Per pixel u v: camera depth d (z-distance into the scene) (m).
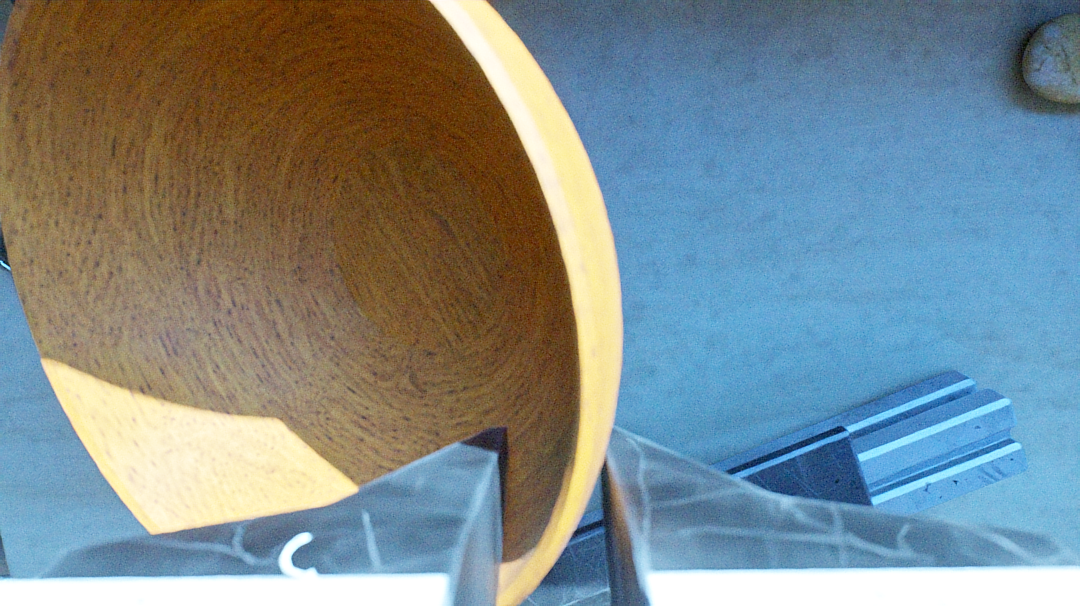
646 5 0.220
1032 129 0.236
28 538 0.259
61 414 0.247
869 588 0.050
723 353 0.252
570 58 0.223
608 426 0.084
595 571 0.226
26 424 0.247
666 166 0.234
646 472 0.084
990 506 0.274
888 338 0.253
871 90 0.230
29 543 0.259
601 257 0.077
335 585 0.053
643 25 0.222
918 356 0.256
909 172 0.238
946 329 0.253
